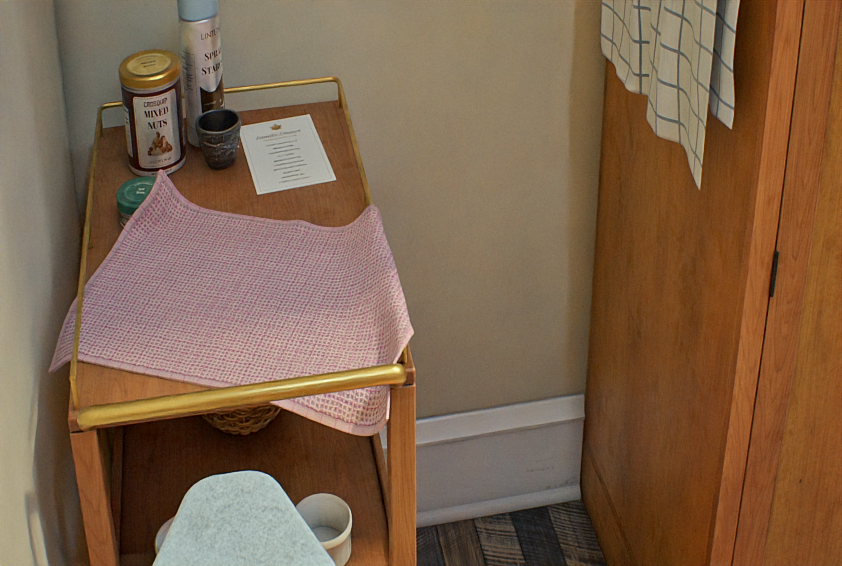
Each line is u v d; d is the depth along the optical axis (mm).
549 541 2400
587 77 2142
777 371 1682
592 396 2370
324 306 1535
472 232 2221
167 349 1466
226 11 1961
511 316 2312
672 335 1905
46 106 1736
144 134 1777
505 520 2448
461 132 2135
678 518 1932
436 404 2358
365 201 1712
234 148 1815
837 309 1671
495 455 2418
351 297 1539
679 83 1631
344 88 2057
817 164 1555
